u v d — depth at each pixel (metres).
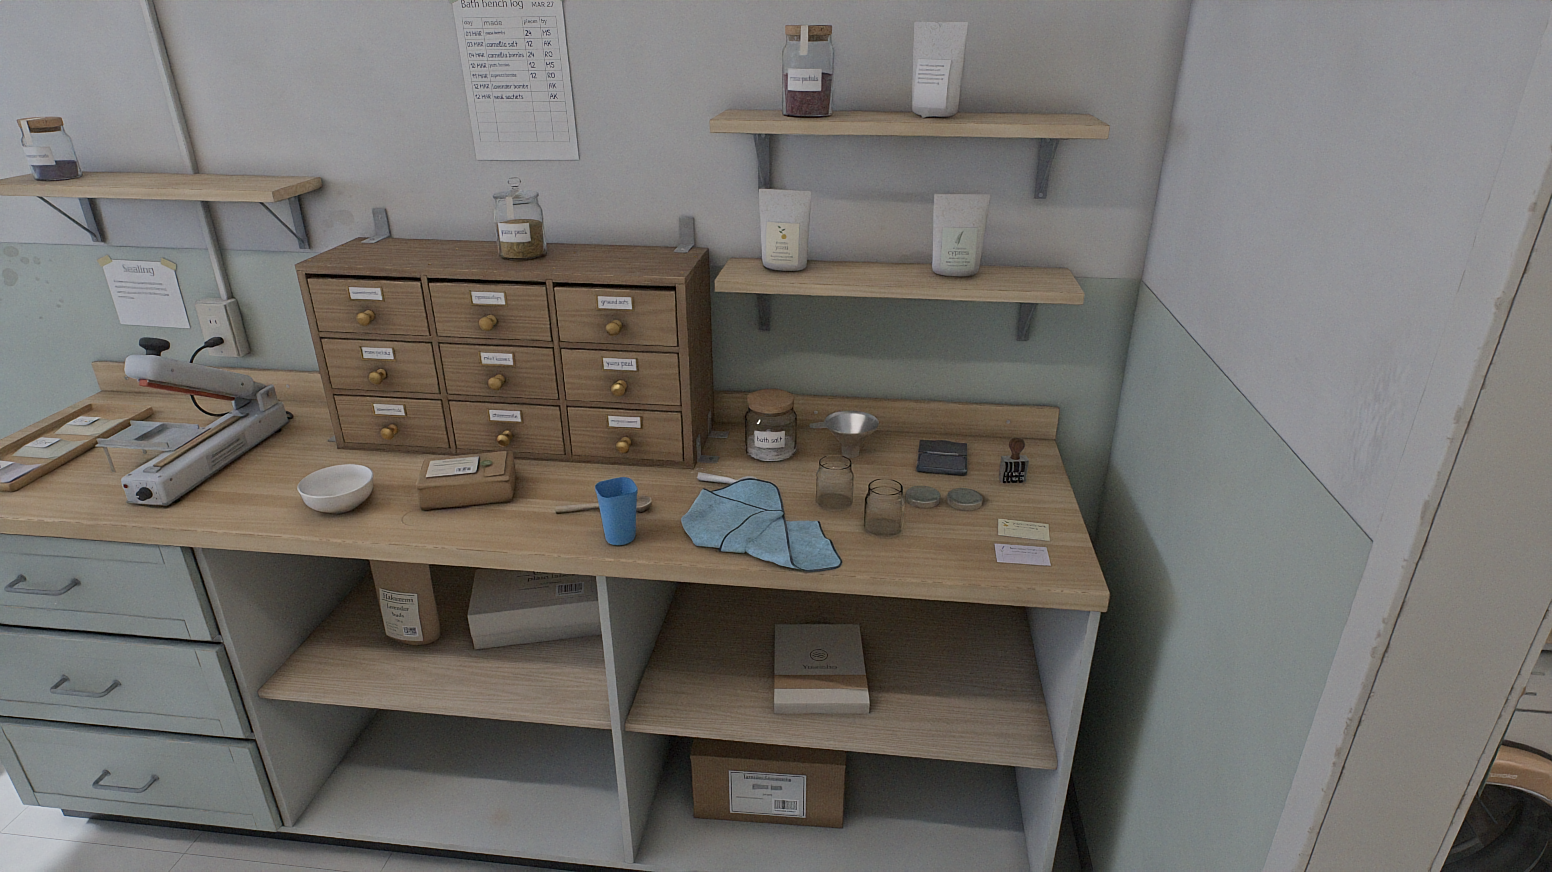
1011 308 1.778
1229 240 1.293
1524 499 0.770
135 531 1.560
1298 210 1.081
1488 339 0.717
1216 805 1.228
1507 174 0.700
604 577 1.518
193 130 1.826
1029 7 1.551
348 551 1.522
